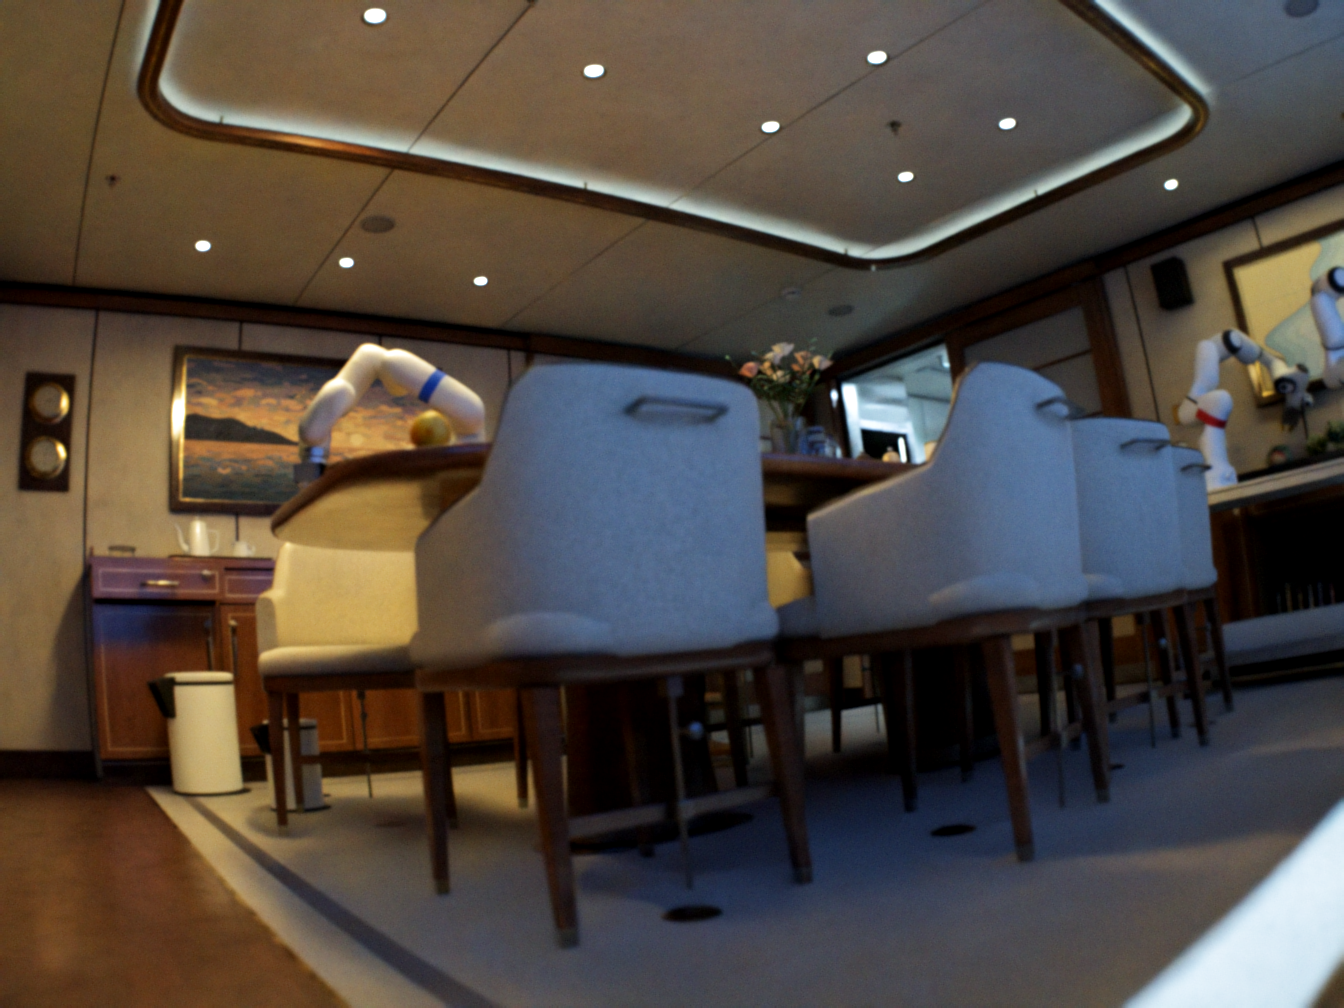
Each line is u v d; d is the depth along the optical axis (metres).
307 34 2.375
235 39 2.321
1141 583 1.992
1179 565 2.099
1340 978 0.608
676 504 1.398
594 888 1.539
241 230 3.470
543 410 1.328
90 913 1.229
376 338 4.525
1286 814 1.226
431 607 1.464
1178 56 2.723
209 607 3.374
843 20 2.597
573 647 1.278
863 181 3.655
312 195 3.303
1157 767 1.920
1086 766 2.142
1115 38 2.545
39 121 2.434
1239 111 3.052
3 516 3.289
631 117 3.074
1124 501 2.000
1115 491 1.992
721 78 2.882
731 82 2.909
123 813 2.378
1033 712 3.719
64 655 3.342
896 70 2.874
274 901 1.438
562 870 1.201
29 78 2.210
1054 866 1.285
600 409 1.350
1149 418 4.261
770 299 4.887
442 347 4.732
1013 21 2.591
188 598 3.190
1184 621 2.113
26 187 2.783
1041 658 2.663
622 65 2.765
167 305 3.897
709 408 1.402
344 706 3.614
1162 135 3.277
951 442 1.494
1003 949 0.961
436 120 2.945
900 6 2.529
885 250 4.355
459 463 1.490
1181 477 2.468
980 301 5.119
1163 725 2.578
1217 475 3.165
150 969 0.989
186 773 2.881
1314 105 2.946
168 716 2.922
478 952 1.167
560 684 1.276
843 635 1.584
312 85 2.627
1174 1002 0.689
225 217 3.342
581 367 1.353
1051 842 1.443
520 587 1.300
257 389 4.095
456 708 3.899
